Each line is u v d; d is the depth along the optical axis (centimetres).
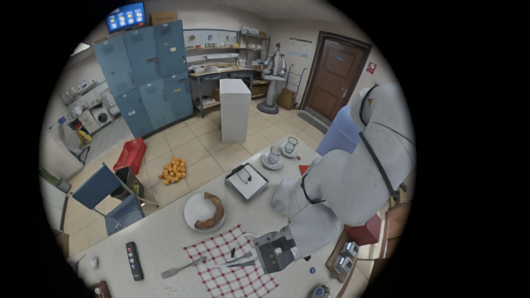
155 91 143.2
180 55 116.6
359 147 8.7
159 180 134.8
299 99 247.8
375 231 19.1
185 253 32.7
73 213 81.2
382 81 63.8
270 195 47.7
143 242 33.1
